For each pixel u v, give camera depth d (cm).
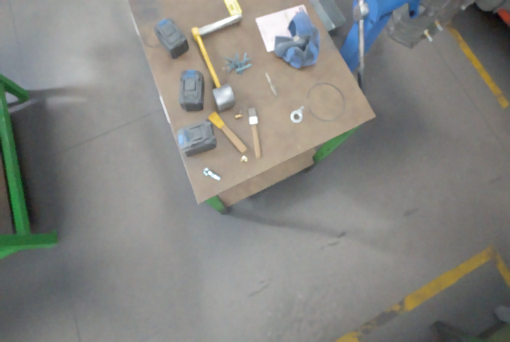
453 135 167.9
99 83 173.9
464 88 177.1
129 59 179.1
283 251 147.6
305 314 139.4
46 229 148.8
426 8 86.9
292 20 88.0
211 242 148.3
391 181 159.3
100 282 142.0
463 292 143.4
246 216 152.4
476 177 160.8
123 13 189.2
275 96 83.2
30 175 156.9
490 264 147.5
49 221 150.0
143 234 148.9
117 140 163.6
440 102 174.1
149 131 165.5
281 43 88.4
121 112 168.6
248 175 77.0
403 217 153.7
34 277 142.1
